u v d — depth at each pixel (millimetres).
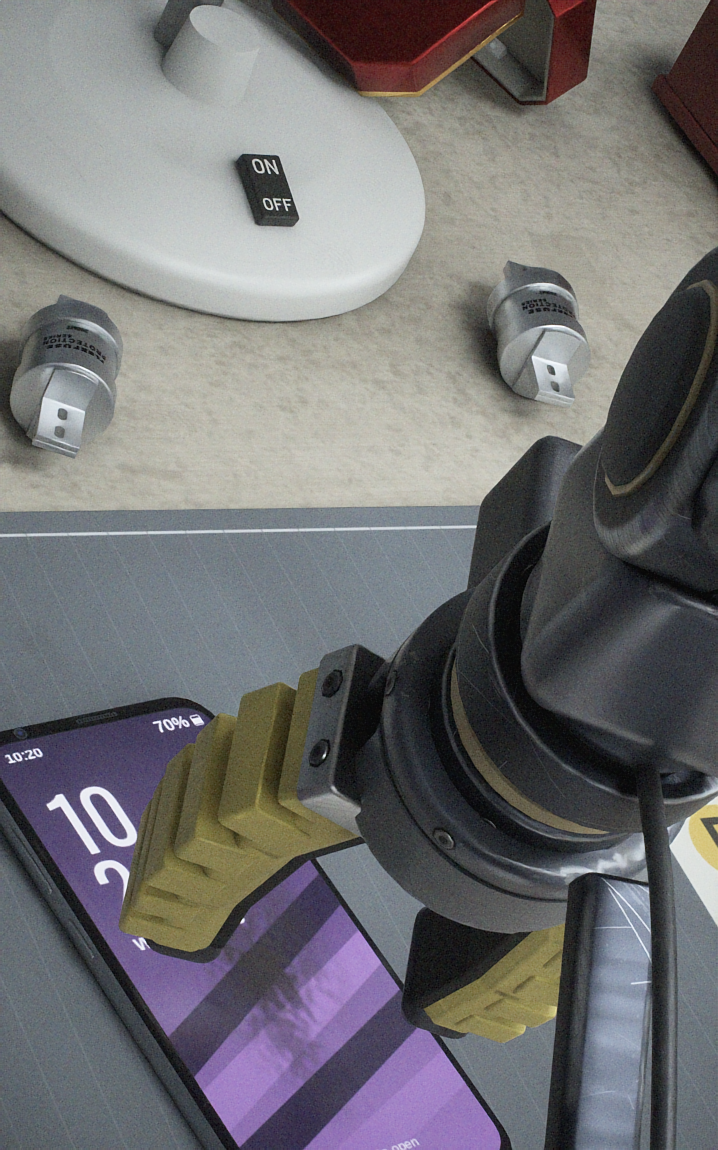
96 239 894
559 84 1064
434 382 936
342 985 715
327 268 924
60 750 733
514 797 429
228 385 891
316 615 825
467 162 1042
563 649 390
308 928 724
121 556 809
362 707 457
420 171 1025
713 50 1098
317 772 452
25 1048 673
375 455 895
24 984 687
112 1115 669
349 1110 687
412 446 907
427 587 854
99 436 848
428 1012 528
